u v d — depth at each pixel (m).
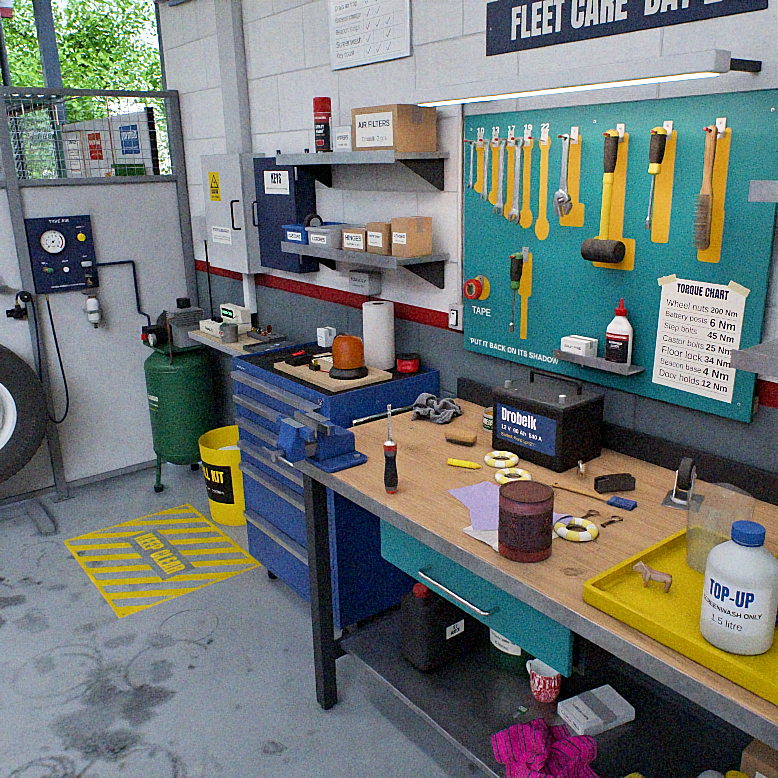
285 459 1.915
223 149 3.595
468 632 2.268
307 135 2.994
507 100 2.140
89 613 2.937
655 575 1.370
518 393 1.983
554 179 2.024
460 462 1.964
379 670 2.214
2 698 2.478
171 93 3.846
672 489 1.802
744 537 1.166
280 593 3.041
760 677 1.105
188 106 3.810
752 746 1.636
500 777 1.822
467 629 2.262
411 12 2.382
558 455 1.905
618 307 1.890
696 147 1.691
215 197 3.471
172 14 3.752
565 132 1.966
